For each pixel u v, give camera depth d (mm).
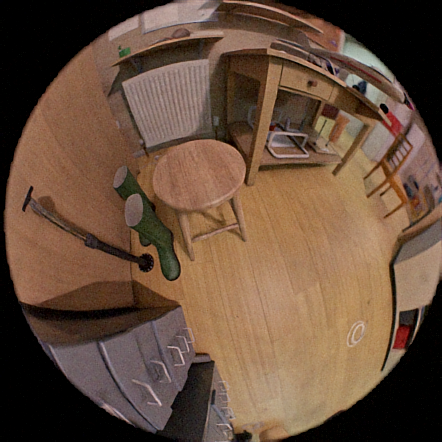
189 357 384
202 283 657
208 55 440
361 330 431
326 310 564
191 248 584
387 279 561
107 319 232
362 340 380
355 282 613
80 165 302
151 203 782
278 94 793
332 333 486
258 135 545
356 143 623
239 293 638
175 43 247
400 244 668
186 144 430
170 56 377
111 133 501
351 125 1499
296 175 973
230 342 524
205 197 334
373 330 384
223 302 618
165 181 358
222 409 151
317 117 930
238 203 458
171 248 689
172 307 533
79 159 290
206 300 621
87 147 327
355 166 1142
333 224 799
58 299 120
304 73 248
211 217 811
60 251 190
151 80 457
